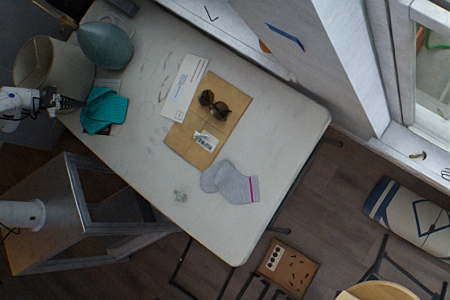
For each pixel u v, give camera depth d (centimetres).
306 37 68.9
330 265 186.1
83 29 105.9
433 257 187.6
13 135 154.8
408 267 186.5
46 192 116.7
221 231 117.1
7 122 90.6
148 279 181.8
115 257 170.5
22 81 106.9
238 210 118.5
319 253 187.1
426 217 181.5
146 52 129.0
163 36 130.2
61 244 113.1
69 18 99.2
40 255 111.9
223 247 116.1
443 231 179.7
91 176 192.0
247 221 117.9
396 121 152.0
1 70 135.1
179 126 123.2
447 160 149.9
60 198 116.4
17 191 116.3
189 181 120.0
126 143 122.1
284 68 114.4
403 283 184.9
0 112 85.1
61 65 111.0
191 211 118.1
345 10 61.4
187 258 184.9
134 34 130.4
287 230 184.6
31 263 111.1
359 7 65.8
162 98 125.5
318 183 194.0
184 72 127.2
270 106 125.3
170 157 121.5
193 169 120.8
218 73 127.5
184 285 182.0
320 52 73.6
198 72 127.1
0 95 86.4
